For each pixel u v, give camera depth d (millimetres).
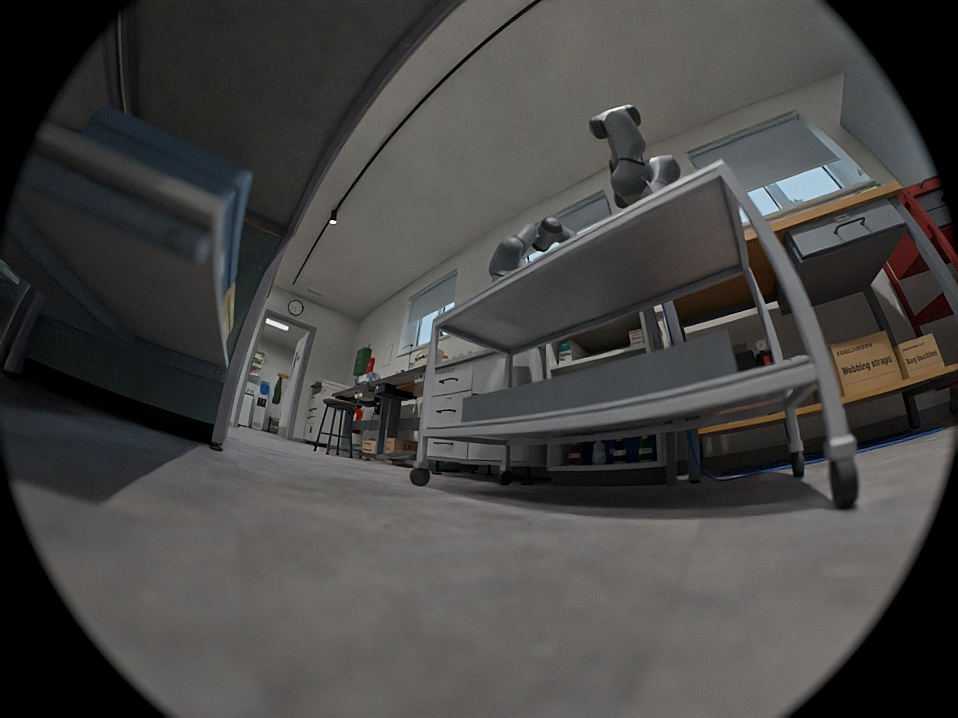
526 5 1029
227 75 378
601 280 817
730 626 73
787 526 171
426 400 1010
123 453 229
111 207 106
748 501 328
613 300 912
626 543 269
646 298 877
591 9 983
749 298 1055
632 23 1002
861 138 546
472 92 1688
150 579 64
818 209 523
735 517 267
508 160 2290
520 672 78
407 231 3235
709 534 233
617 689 57
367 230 3206
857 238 418
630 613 119
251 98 462
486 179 2513
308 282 4266
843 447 164
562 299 936
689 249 630
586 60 1339
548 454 1160
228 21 255
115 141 128
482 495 789
